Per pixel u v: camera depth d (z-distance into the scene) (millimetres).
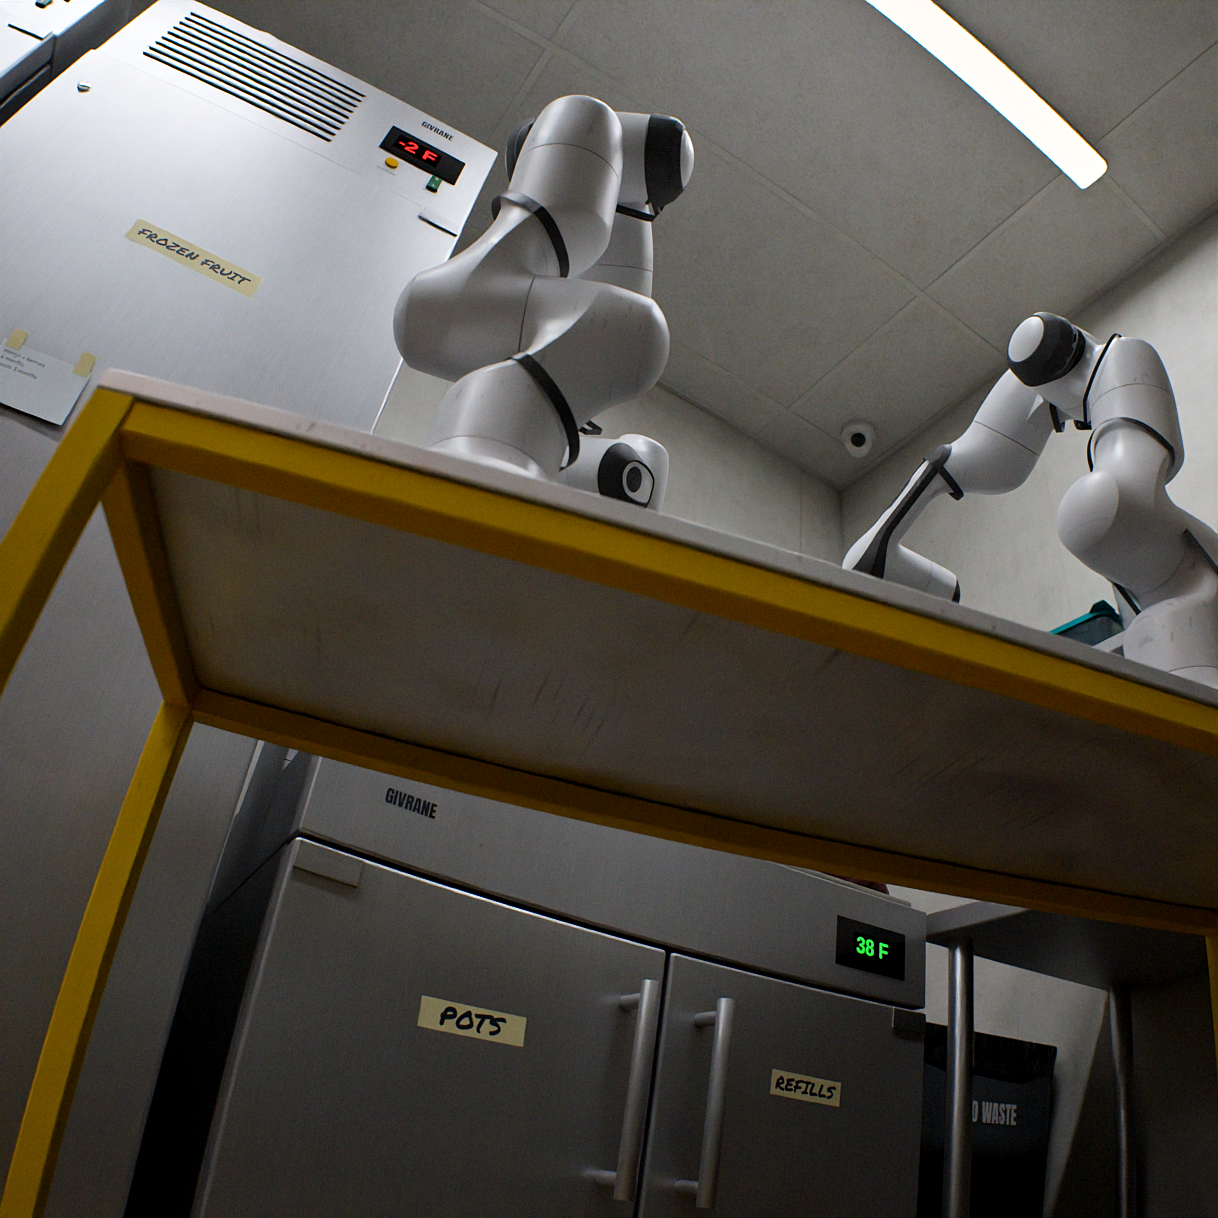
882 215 2273
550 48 2001
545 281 793
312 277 1226
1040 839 788
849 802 763
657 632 584
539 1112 898
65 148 1081
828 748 686
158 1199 918
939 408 2803
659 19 1911
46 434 924
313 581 588
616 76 2051
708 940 1103
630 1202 901
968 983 1279
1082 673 545
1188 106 1820
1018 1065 1508
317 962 849
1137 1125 1405
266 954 827
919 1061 1198
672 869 1120
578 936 1014
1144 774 663
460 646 631
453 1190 815
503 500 488
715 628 572
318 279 1231
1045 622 2137
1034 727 623
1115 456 945
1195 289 2028
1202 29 1651
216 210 1182
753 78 2008
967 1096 1186
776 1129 1034
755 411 2939
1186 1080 1365
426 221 1401
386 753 763
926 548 2657
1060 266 2292
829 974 1179
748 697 637
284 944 840
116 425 444
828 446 3020
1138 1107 1421
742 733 683
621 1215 889
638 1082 909
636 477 1149
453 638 623
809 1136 1053
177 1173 854
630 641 597
